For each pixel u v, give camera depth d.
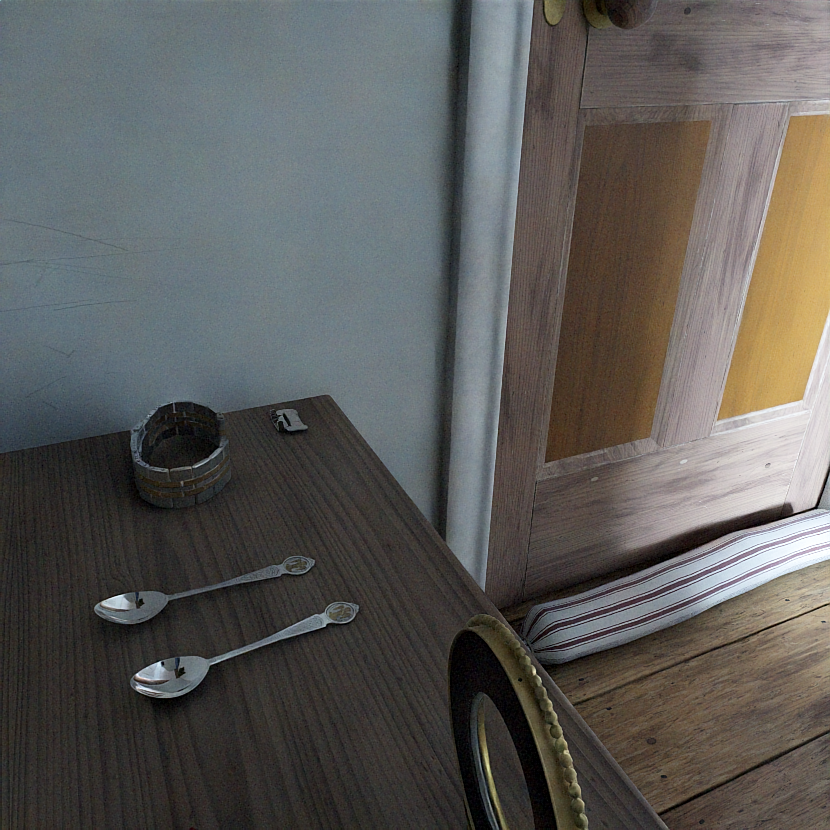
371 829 0.348
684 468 1.189
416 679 0.426
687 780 0.908
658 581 1.117
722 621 1.148
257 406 0.757
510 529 1.078
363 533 0.544
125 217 0.627
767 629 1.136
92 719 0.398
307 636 0.453
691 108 0.891
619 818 0.355
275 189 0.670
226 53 0.606
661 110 0.875
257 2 0.599
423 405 0.846
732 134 0.934
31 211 0.596
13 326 0.627
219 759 0.378
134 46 0.577
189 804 0.357
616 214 0.925
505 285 0.803
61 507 0.564
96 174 0.604
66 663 0.431
